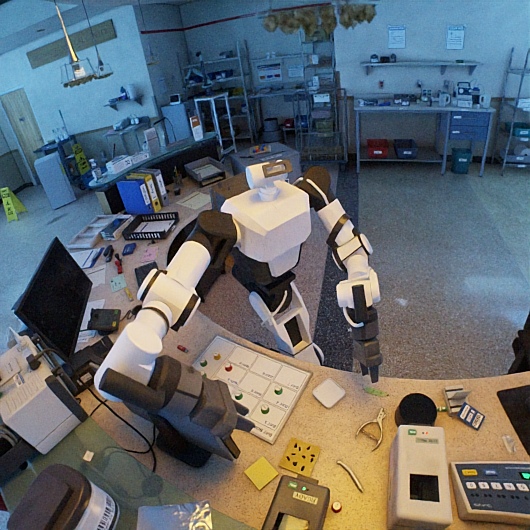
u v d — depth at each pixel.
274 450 0.944
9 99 5.667
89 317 1.576
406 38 3.626
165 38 5.096
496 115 3.814
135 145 5.638
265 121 5.952
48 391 0.661
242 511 0.803
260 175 0.918
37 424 0.650
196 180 2.718
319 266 2.879
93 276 1.881
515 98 3.384
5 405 0.616
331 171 4.554
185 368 0.515
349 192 3.950
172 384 0.480
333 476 0.849
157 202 2.455
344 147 4.272
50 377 0.673
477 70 3.578
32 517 0.431
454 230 3.006
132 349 0.445
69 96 5.321
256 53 5.622
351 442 0.924
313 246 3.136
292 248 1.062
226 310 2.605
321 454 0.910
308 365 1.187
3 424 0.639
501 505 0.640
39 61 4.986
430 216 3.269
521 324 1.977
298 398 1.072
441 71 3.731
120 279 1.809
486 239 2.811
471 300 2.256
